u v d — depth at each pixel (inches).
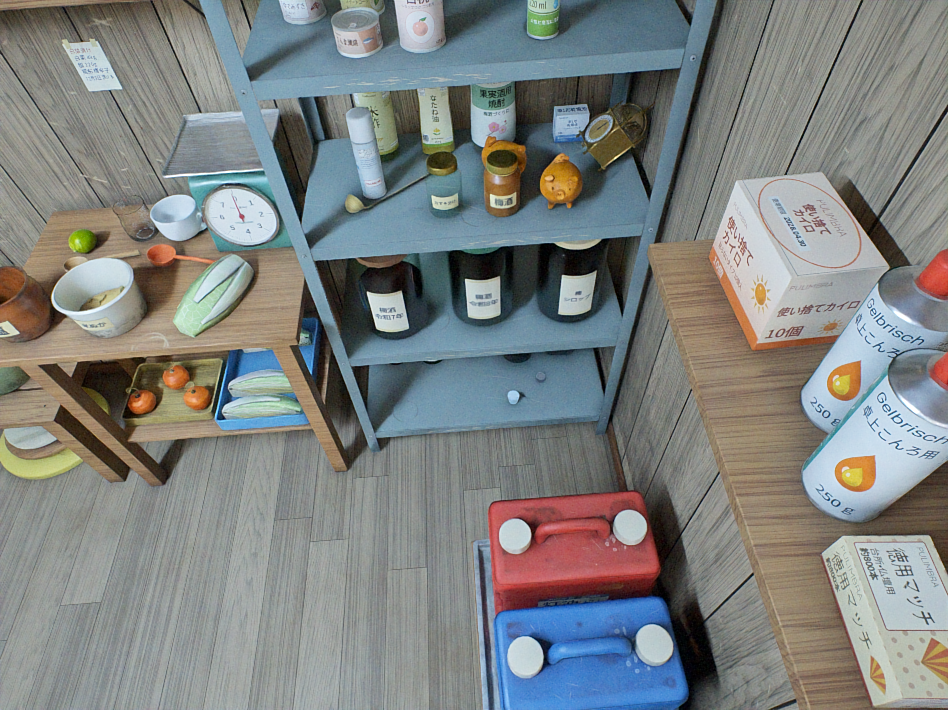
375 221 53.80
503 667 46.07
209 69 56.45
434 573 71.26
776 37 32.87
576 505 53.38
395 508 76.26
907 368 17.45
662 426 58.29
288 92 40.82
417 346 65.19
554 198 51.89
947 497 22.15
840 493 20.80
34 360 54.95
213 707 64.08
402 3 39.17
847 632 19.52
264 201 57.57
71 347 55.36
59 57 54.83
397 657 66.10
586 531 51.96
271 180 46.19
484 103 54.21
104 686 65.77
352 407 85.49
